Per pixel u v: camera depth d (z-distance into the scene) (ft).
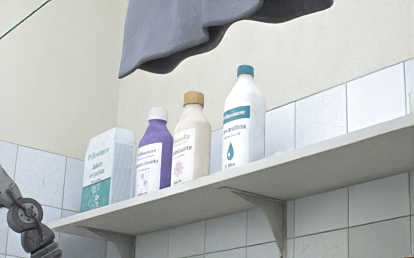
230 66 6.355
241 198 5.411
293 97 5.649
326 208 5.124
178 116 6.789
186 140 5.765
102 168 6.716
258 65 6.065
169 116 6.903
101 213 6.114
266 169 4.708
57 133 7.202
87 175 6.928
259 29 6.163
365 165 4.547
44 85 7.237
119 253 6.767
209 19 3.505
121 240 6.805
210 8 3.529
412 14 4.912
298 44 5.743
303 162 4.539
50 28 7.422
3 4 7.166
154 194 5.576
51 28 7.429
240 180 4.968
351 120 5.133
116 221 6.324
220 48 6.528
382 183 4.791
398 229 4.602
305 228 5.234
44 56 7.310
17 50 7.146
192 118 5.815
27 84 7.129
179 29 3.755
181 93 6.838
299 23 5.790
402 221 4.592
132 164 6.715
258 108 5.409
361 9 5.298
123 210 5.930
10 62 7.073
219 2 3.525
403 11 4.981
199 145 5.725
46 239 4.962
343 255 4.903
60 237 6.966
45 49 7.334
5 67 7.029
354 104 5.145
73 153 7.256
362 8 5.292
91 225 6.529
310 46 5.632
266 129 5.808
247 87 5.467
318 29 5.605
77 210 7.139
